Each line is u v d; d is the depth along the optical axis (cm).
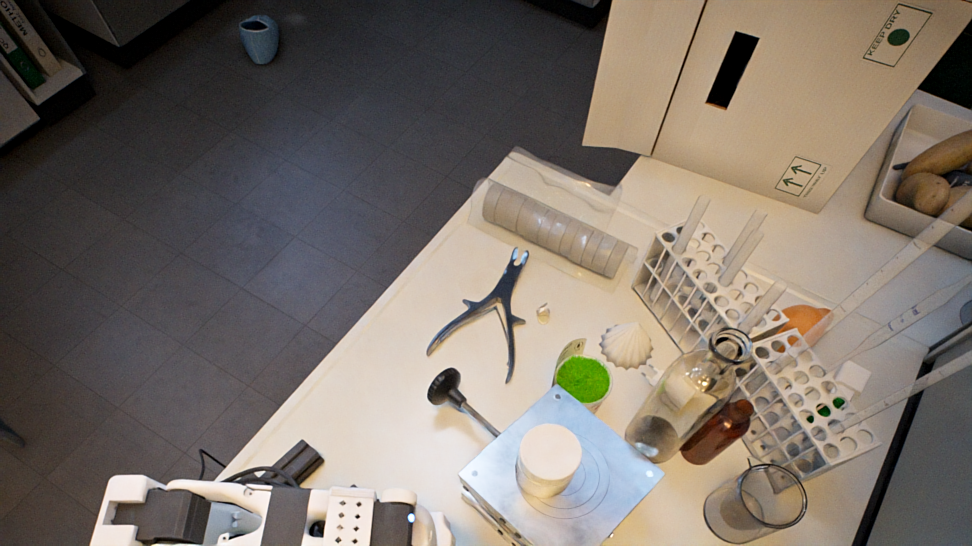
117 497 26.7
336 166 198.8
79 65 195.7
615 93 69.9
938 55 54.6
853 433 50.9
